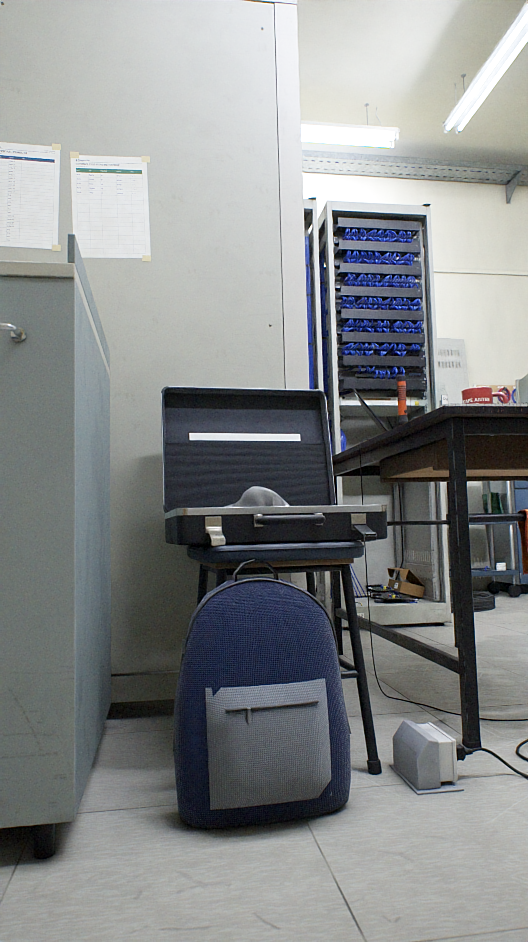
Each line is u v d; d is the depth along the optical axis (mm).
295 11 1958
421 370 3453
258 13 1937
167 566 1746
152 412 1778
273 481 1678
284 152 1911
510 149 4963
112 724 1656
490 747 1413
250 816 1054
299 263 1886
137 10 1879
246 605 1140
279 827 1058
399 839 1007
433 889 866
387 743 1456
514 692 1870
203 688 1082
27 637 976
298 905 837
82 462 1107
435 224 5110
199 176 1862
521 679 2024
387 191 5073
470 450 1629
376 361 3221
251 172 1887
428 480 2029
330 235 3231
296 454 1712
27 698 968
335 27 3711
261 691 1084
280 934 778
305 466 1709
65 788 965
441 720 1618
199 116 1879
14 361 1010
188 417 1687
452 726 1568
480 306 5105
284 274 1876
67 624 986
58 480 1004
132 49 1866
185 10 1902
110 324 1783
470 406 1441
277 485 1678
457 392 4928
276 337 1853
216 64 1902
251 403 1736
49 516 997
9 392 1005
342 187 5017
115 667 1702
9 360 1009
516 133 4762
